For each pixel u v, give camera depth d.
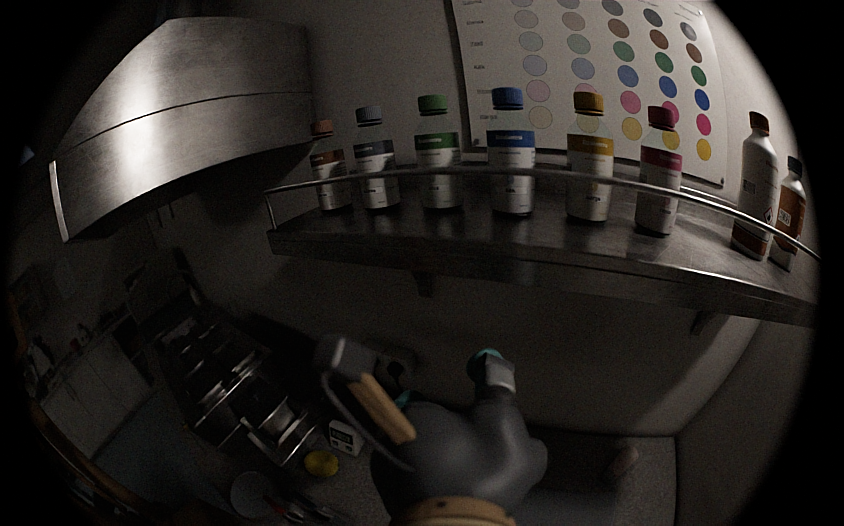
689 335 0.277
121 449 0.888
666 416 0.364
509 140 0.184
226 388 0.558
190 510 0.281
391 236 0.218
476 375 0.167
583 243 0.162
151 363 0.871
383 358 0.627
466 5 0.209
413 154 0.379
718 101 0.093
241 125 0.276
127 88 0.097
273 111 0.317
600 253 0.147
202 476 1.030
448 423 0.116
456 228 0.211
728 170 0.136
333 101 0.380
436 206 0.248
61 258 0.749
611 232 0.175
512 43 0.223
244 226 0.708
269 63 0.274
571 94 0.229
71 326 0.882
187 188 0.744
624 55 0.156
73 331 0.904
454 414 0.126
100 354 1.043
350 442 0.561
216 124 0.240
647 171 0.145
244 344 0.689
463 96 0.299
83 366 0.810
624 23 0.124
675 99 0.146
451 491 0.084
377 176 0.200
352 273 0.578
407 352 0.616
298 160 0.482
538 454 0.104
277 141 0.342
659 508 0.215
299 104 0.358
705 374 0.272
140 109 0.130
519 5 0.181
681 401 0.327
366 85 0.342
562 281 0.169
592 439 0.483
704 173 0.168
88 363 0.879
